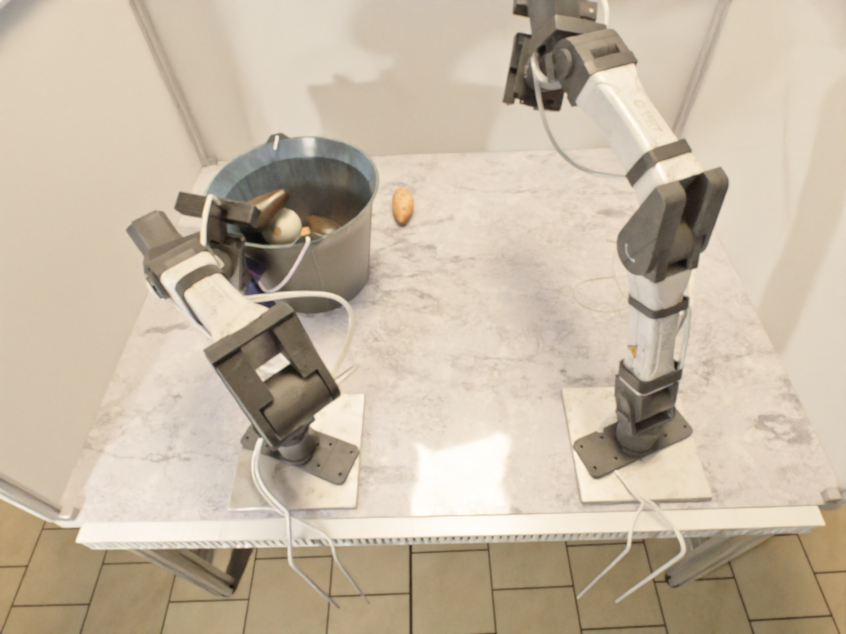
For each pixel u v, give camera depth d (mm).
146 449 897
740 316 1035
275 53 1180
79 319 903
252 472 833
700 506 811
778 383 940
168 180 1217
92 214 945
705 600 1356
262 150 1034
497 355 995
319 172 1086
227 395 958
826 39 823
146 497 845
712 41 1155
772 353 980
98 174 964
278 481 844
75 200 900
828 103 825
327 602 1380
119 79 1034
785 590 1363
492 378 965
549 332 1025
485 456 872
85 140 929
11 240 761
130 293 1056
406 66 1208
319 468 845
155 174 1161
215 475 865
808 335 890
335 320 1058
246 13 1110
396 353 1005
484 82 1242
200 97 1260
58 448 844
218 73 1214
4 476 713
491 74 1226
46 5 838
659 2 1104
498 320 1047
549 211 1242
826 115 830
